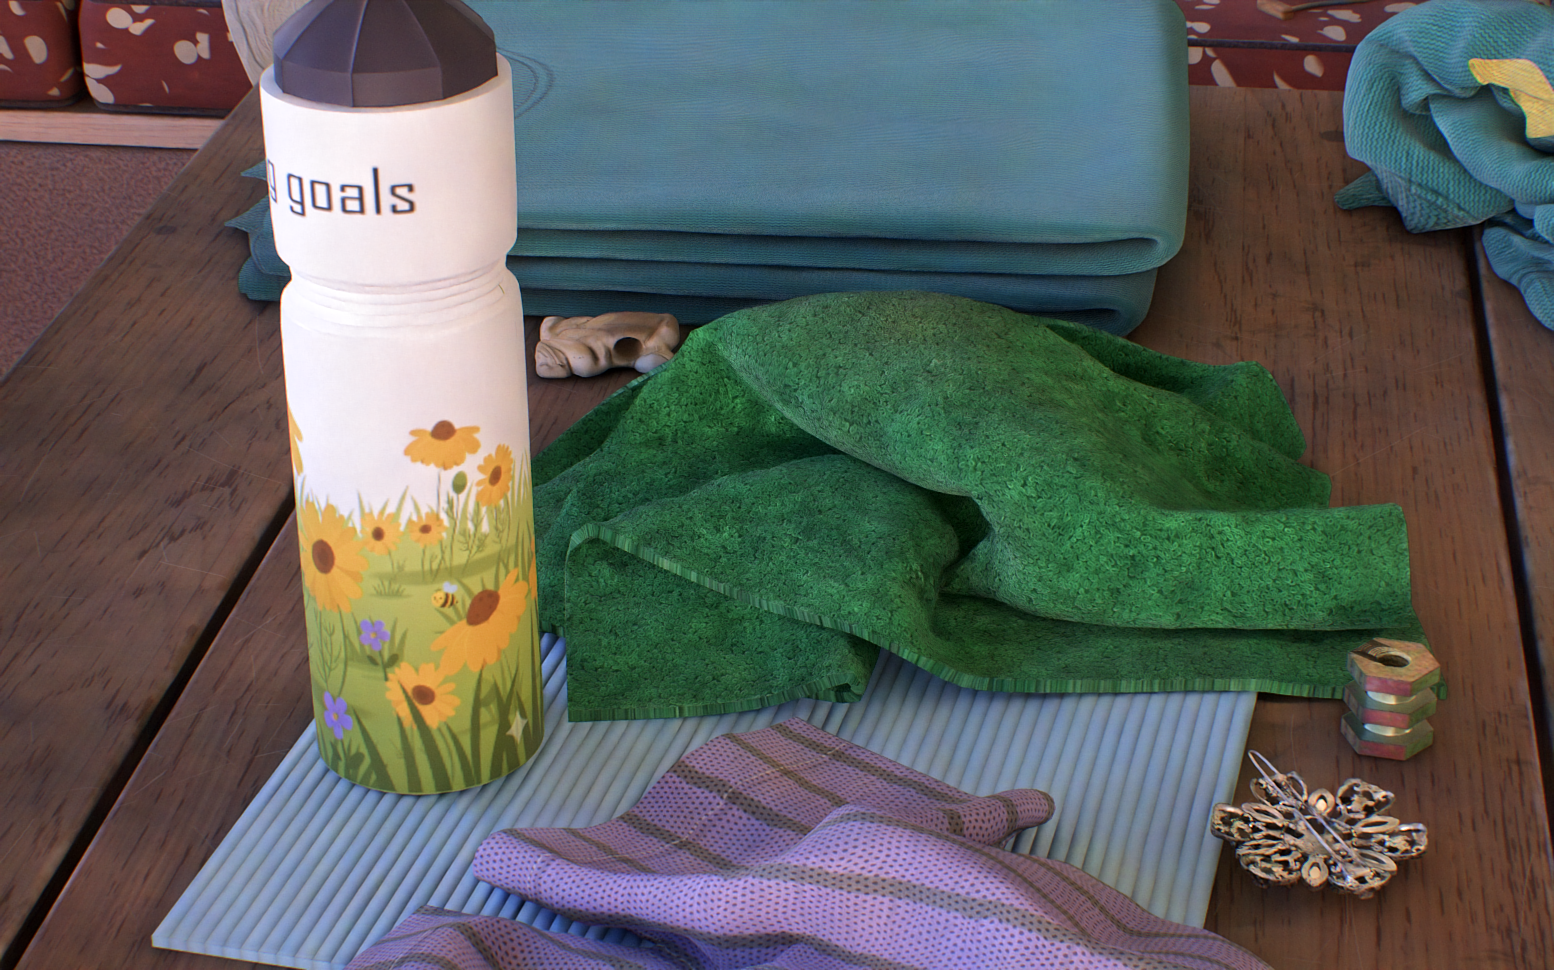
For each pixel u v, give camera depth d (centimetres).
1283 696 88.3
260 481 100.6
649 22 131.1
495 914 78.2
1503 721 87.0
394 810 82.5
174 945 77.3
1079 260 109.8
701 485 94.8
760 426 97.3
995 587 90.8
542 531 94.1
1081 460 89.7
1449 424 104.2
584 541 91.4
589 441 99.9
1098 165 114.9
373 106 74.9
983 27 129.9
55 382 107.5
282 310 79.2
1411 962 76.8
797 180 114.0
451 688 81.6
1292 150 127.3
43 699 88.3
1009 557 90.0
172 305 113.4
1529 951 77.2
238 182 124.4
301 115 75.1
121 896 79.5
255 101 133.0
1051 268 109.7
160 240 119.0
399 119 74.7
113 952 77.3
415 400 77.9
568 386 107.1
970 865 72.6
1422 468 101.2
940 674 87.1
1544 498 99.3
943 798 82.5
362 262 76.3
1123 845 80.9
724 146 117.5
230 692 88.7
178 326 111.7
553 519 94.7
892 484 93.3
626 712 86.4
